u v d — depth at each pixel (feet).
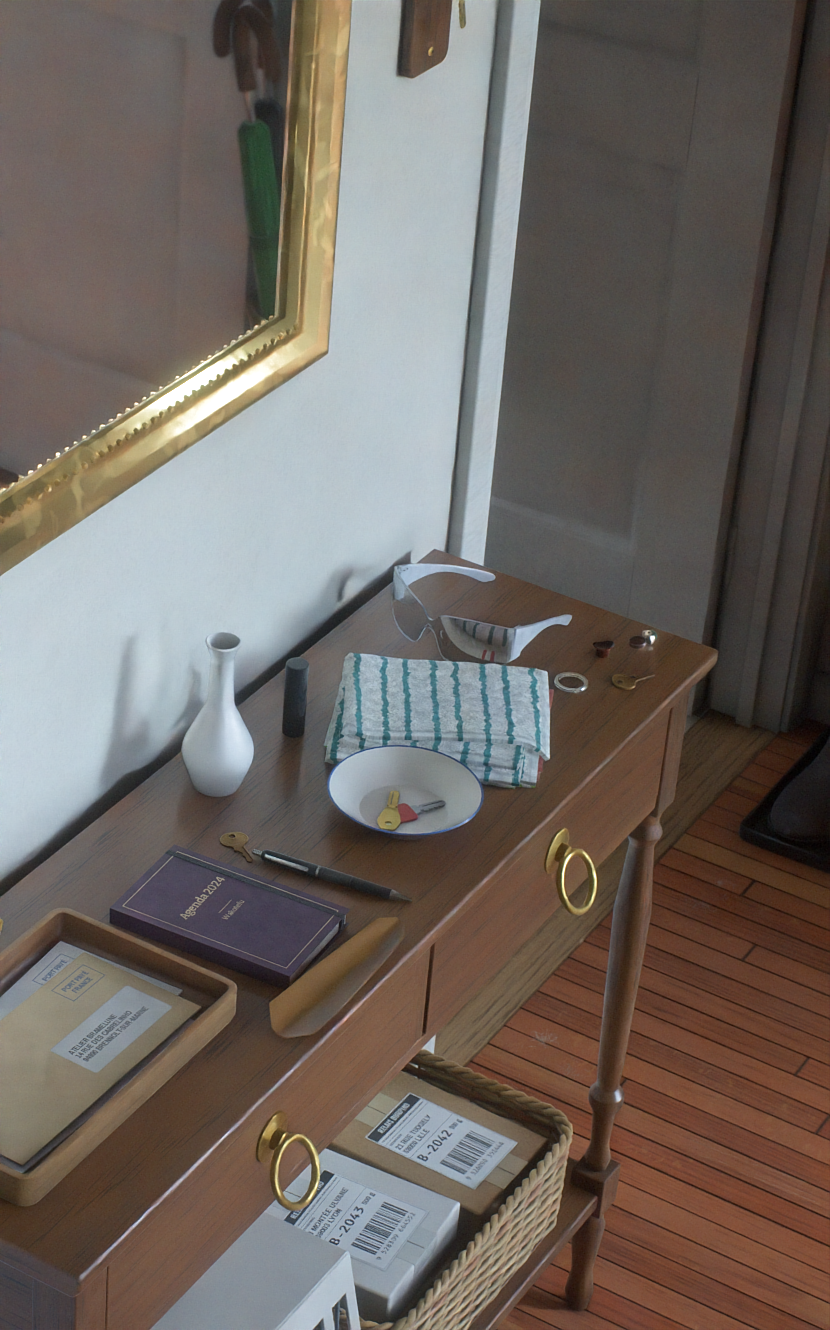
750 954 12.289
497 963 8.638
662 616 13.545
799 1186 11.137
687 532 13.285
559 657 9.140
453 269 9.262
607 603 13.668
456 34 8.773
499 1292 9.804
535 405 13.420
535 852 8.589
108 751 8.390
